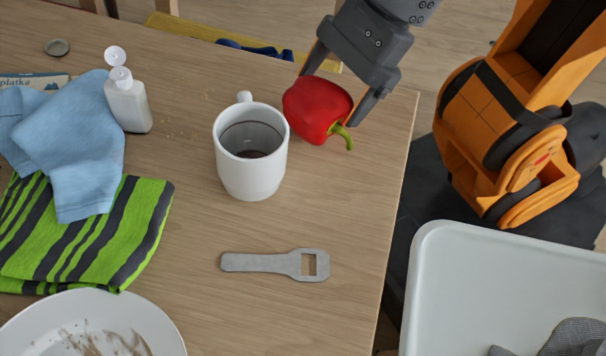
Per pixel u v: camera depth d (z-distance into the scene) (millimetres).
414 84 1813
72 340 587
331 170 724
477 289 666
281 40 1873
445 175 1434
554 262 691
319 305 630
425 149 1472
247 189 657
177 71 792
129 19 1870
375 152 744
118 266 611
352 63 674
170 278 635
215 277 639
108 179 668
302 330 615
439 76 1838
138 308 597
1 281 611
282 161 644
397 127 768
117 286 592
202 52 813
